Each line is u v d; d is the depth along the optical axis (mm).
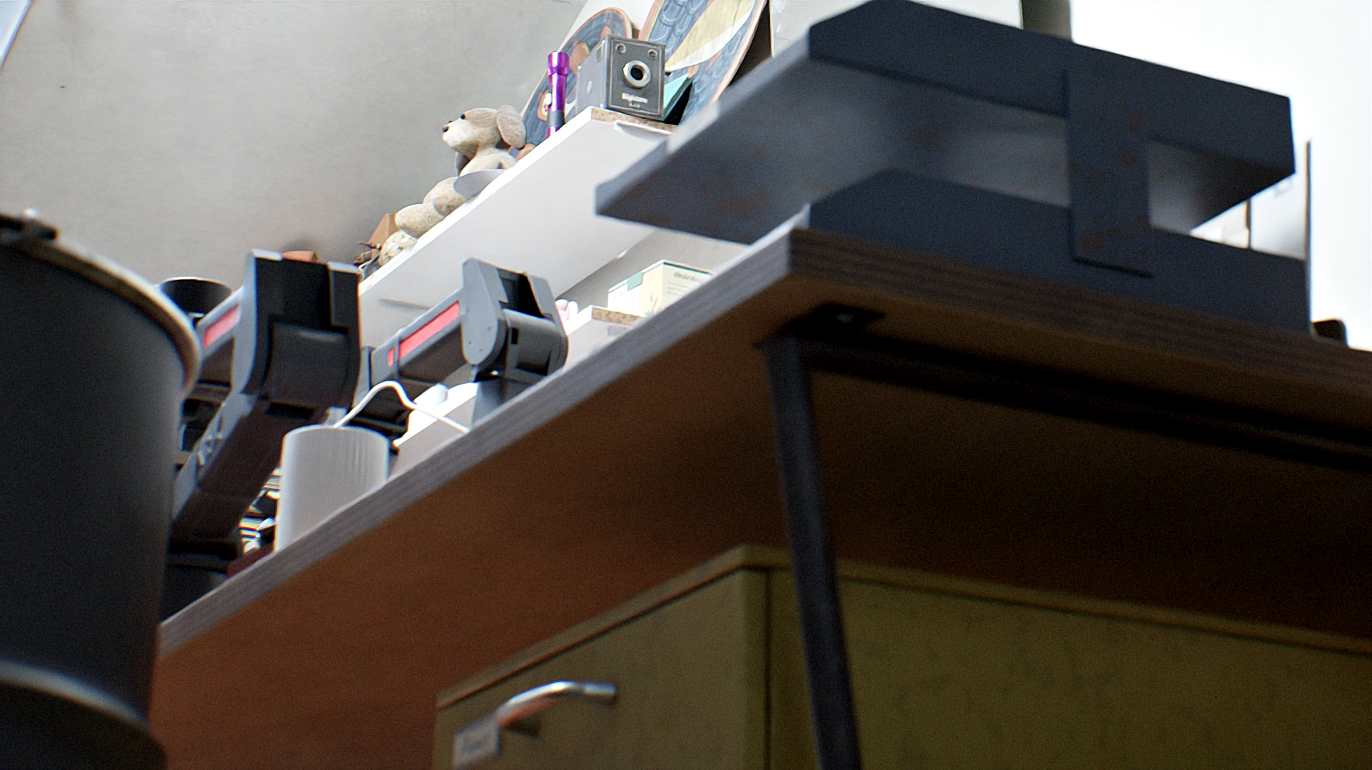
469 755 1812
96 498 1497
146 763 1521
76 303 1511
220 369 2415
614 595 2056
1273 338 1664
